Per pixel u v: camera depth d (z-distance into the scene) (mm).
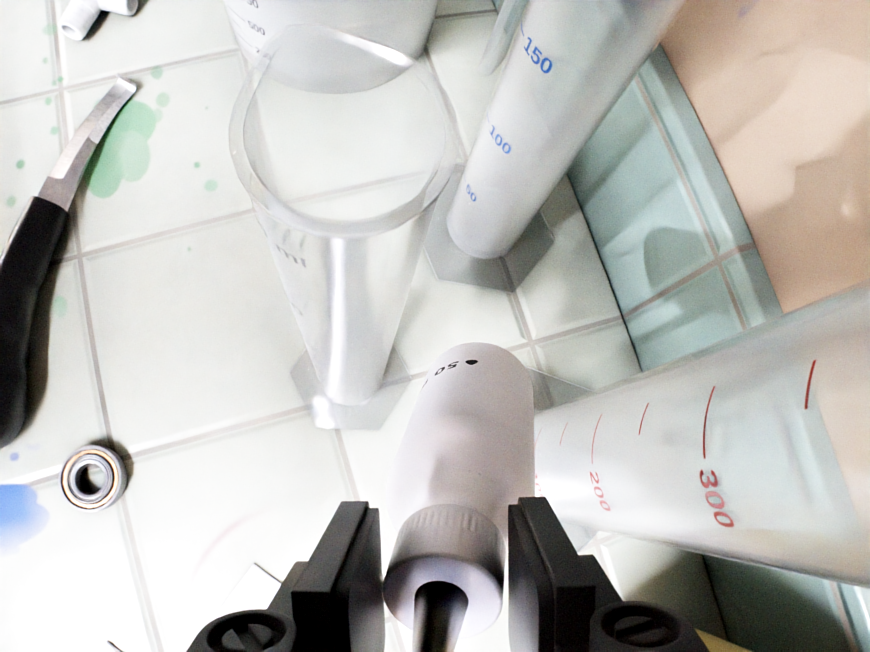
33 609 229
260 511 256
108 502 239
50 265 266
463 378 154
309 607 68
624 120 255
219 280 278
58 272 266
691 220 231
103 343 262
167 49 304
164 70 300
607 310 305
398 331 285
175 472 254
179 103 297
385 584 103
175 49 305
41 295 262
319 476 263
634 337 301
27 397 243
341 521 93
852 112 157
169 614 238
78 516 242
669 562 278
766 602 238
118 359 261
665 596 274
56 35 296
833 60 158
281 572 251
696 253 233
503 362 169
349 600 70
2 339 234
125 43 301
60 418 250
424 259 296
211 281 277
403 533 109
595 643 59
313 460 265
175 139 292
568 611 67
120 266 272
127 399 258
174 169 288
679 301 254
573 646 67
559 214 315
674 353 269
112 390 257
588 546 274
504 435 131
